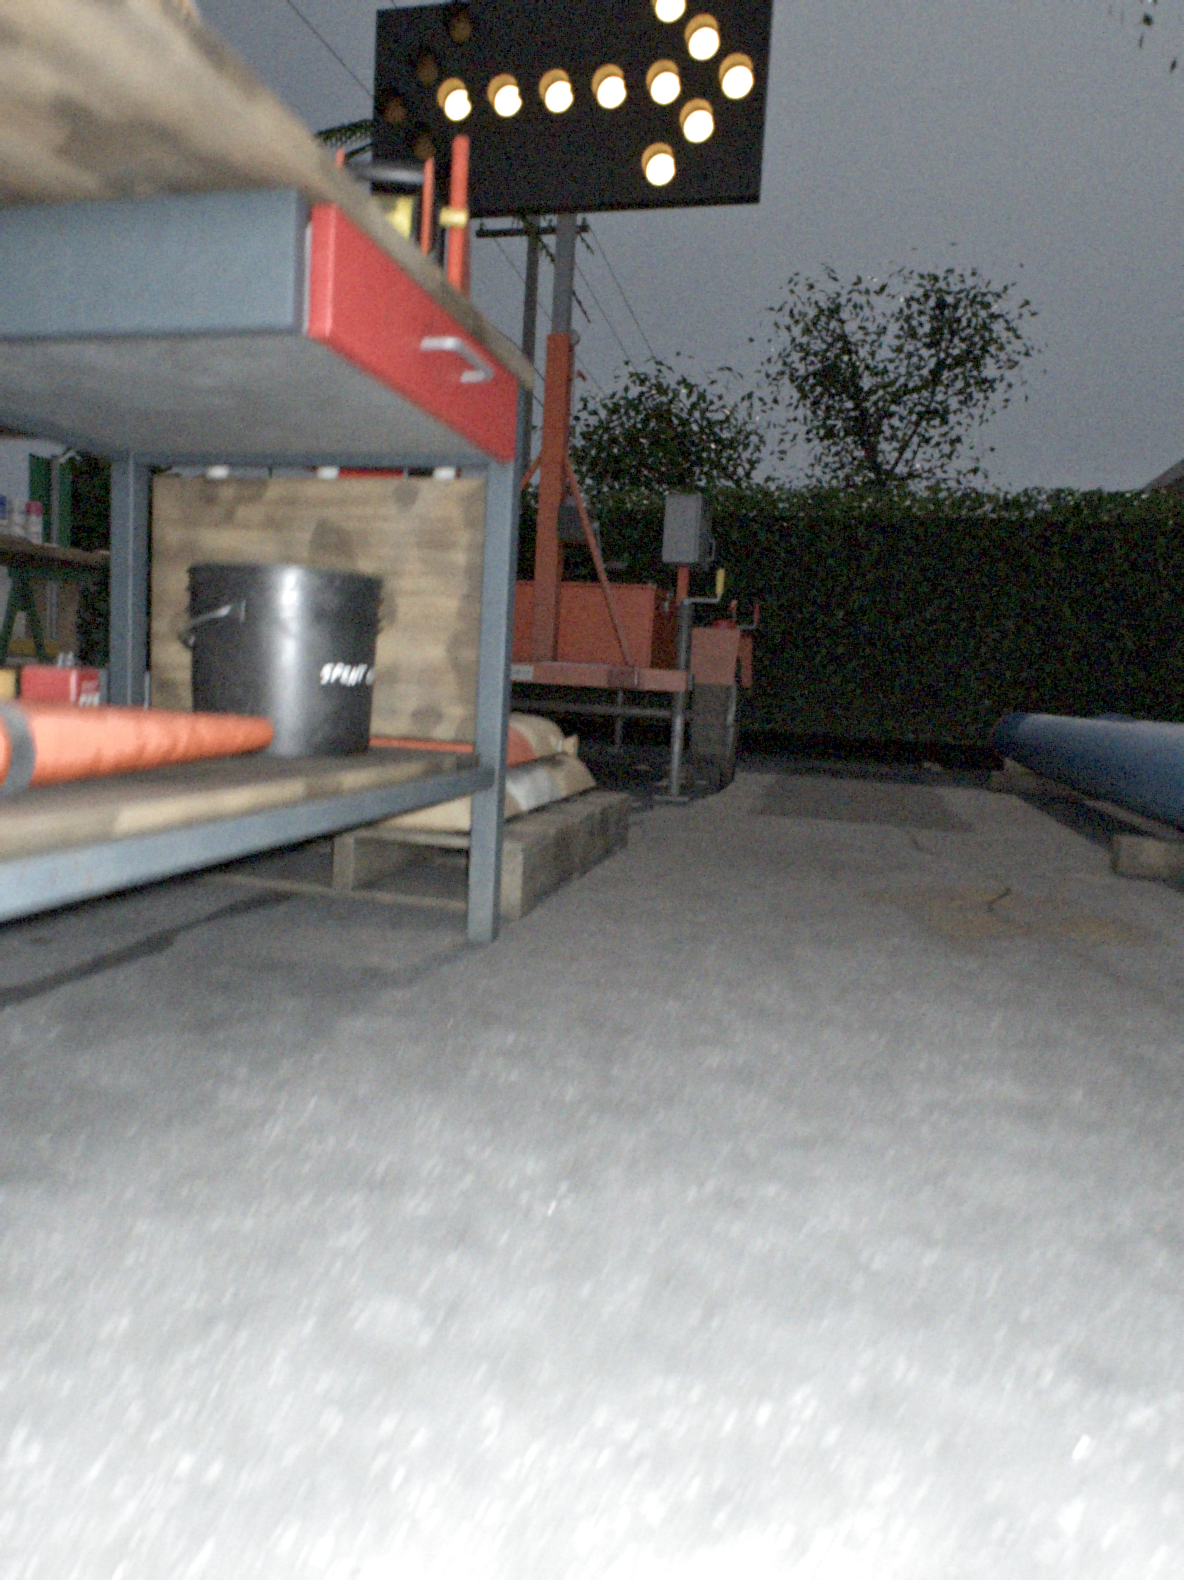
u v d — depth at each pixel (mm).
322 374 1081
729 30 3530
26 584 4611
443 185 3818
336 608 1254
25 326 966
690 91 3579
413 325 1085
